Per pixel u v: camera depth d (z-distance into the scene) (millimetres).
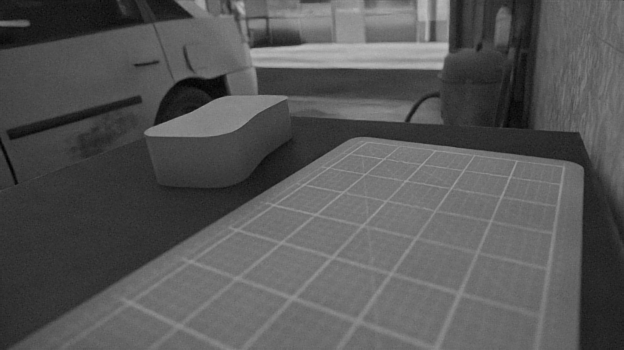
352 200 392
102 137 1994
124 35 2100
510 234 323
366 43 11109
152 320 252
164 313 257
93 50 1945
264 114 519
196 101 2628
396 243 318
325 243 323
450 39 3793
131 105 2128
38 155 1730
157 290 279
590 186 402
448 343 224
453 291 263
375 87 5329
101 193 442
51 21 2449
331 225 349
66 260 324
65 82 1818
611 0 507
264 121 520
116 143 2074
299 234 338
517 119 3245
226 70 2821
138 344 234
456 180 423
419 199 387
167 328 245
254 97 591
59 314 265
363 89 5244
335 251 312
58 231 368
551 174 426
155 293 276
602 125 491
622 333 228
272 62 8258
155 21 2284
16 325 257
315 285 275
